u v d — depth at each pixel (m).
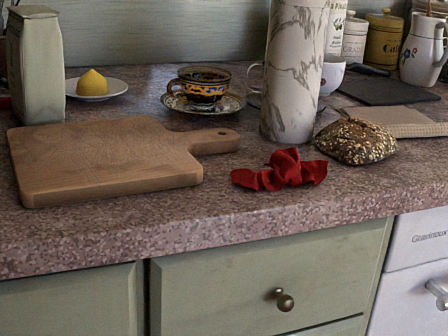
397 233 0.745
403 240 0.757
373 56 1.248
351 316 0.775
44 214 0.540
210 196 0.604
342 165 0.711
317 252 0.673
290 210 0.599
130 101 0.893
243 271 0.637
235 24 1.176
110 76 1.027
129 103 0.883
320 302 0.715
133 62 1.121
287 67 0.720
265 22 1.202
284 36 0.707
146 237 0.539
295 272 0.672
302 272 0.677
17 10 0.701
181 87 0.837
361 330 0.815
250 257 0.632
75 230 0.517
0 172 0.619
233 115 0.864
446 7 1.183
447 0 1.275
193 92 0.823
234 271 0.631
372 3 1.291
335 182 0.661
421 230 0.764
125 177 0.587
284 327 0.708
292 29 0.699
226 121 0.835
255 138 0.777
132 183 0.586
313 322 0.727
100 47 1.081
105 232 0.520
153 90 0.959
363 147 0.708
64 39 1.045
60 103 0.748
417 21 1.097
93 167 0.604
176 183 0.611
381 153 0.717
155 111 0.855
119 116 0.823
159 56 1.139
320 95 1.000
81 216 0.542
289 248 0.650
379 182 0.670
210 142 0.702
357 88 1.050
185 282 0.609
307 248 0.663
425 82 1.128
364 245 0.703
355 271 0.717
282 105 0.743
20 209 0.545
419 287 0.829
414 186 0.668
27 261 0.498
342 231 0.680
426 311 0.867
